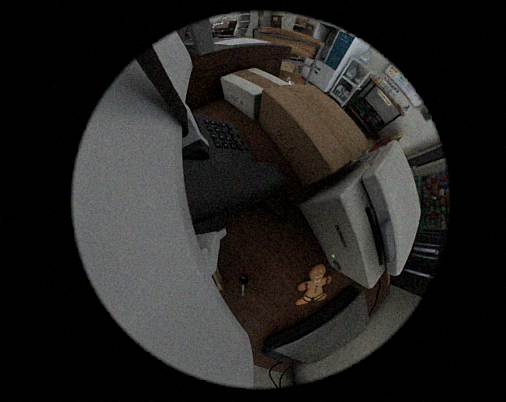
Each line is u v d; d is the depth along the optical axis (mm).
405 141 767
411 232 69
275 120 173
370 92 830
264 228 209
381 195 74
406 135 692
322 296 189
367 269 89
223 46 107
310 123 133
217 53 106
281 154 230
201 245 54
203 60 109
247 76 169
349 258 119
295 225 214
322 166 140
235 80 164
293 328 163
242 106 214
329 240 157
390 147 88
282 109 138
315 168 157
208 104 239
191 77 137
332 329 125
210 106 238
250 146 228
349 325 126
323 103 146
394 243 68
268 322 178
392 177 73
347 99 1127
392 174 74
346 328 124
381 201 77
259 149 228
